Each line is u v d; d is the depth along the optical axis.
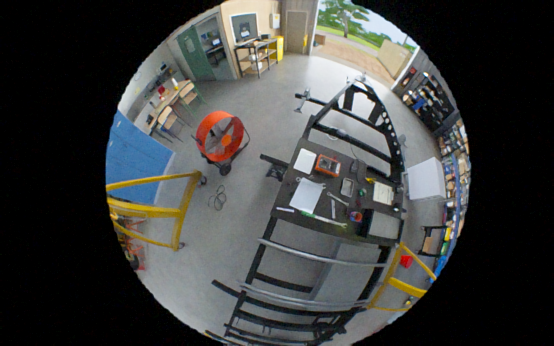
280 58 2.692
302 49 2.925
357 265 0.754
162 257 1.017
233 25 1.765
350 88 1.486
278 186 1.566
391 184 1.027
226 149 1.584
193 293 0.887
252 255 1.276
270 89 2.182
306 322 0.860
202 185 1.523
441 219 1.319
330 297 0.705
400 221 0.819
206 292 0.964
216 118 1.011
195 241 1.257
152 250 0.996
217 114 1.057
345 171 1.050
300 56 2.968
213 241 1.291
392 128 1.185
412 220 1.411
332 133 1.372
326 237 1.378
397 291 0.870
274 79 2.327
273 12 1.167
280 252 1.307
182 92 1.225
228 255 1.249
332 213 0.920
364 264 0.754
